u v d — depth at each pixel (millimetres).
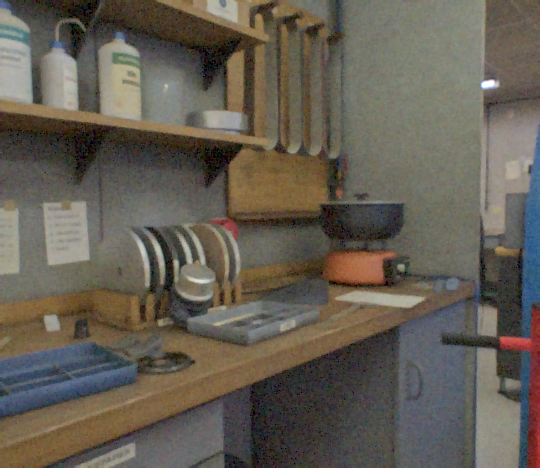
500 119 5864
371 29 1825
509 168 5827
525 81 5289
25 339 949
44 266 1140
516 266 2788
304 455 1519
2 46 923
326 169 1945
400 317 1217
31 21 1095
